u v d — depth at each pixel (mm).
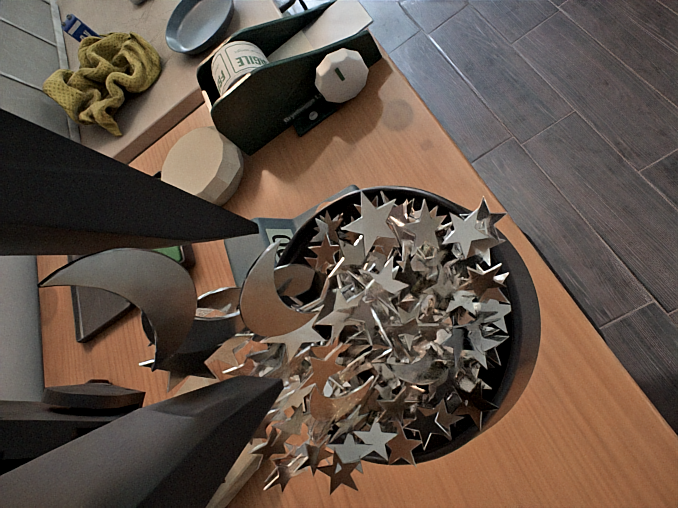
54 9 753
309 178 360
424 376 108
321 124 372
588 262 1070
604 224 1082
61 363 420
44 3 749
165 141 458
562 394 237
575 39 1266
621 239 1056
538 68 1287
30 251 54
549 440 233
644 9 1208
